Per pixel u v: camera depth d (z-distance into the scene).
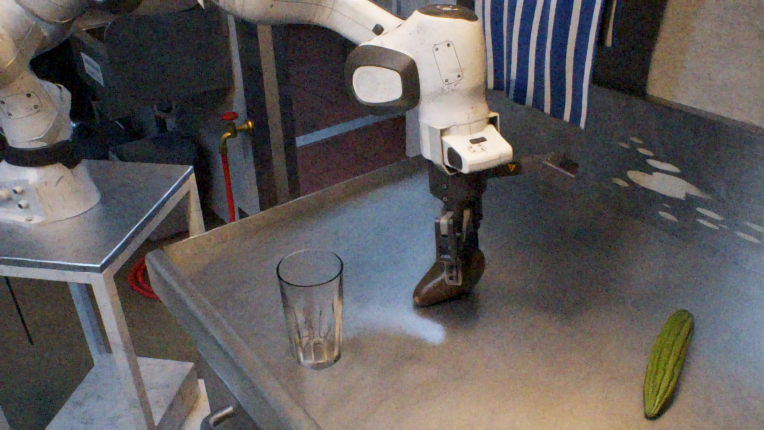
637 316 0.874
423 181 1.220
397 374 0.793
